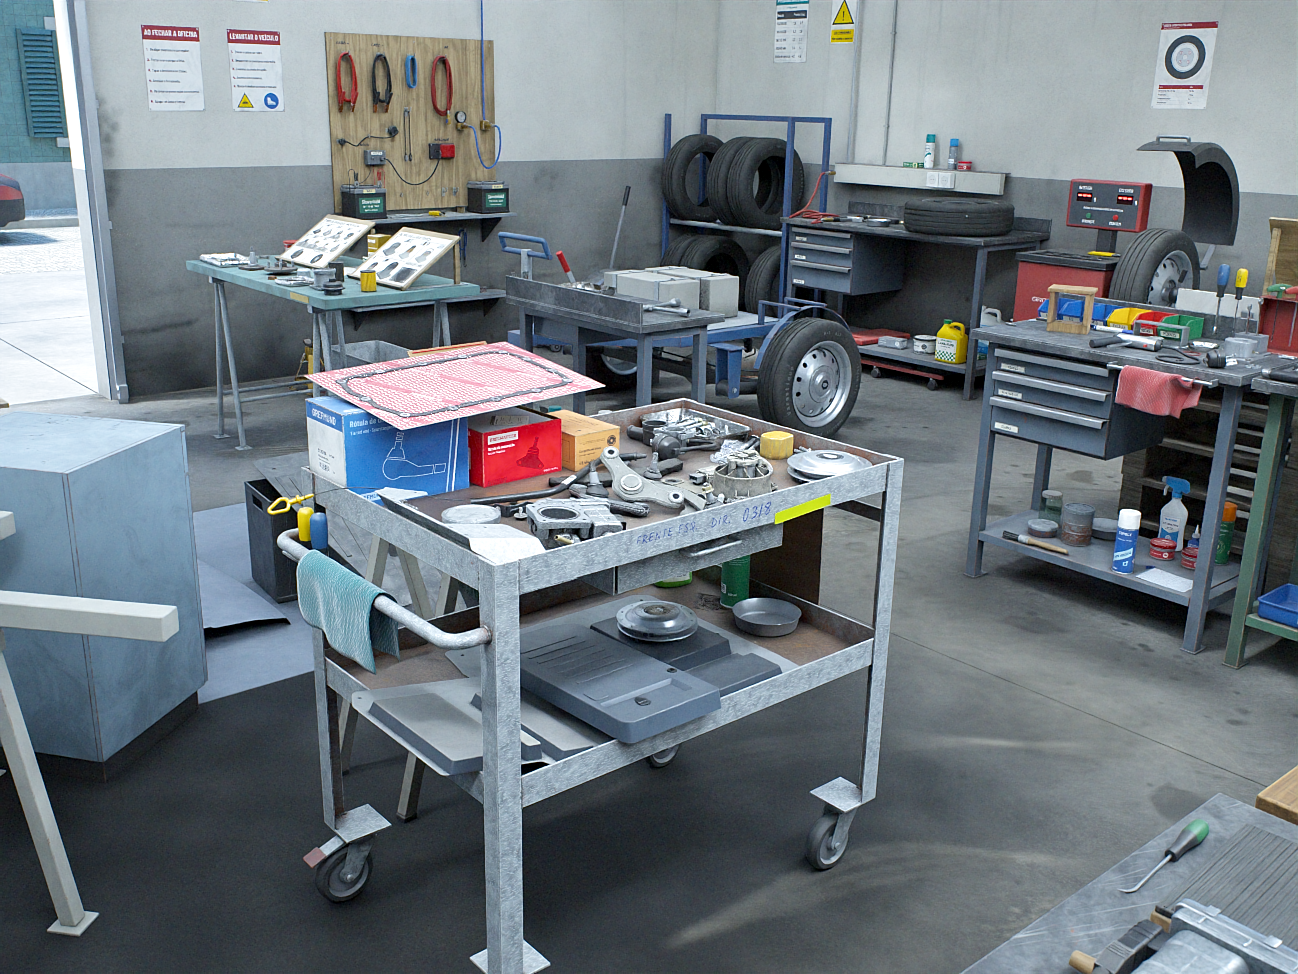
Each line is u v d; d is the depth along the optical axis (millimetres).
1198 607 3757
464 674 2459
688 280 6040
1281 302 3823
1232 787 3055
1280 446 3515
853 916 2544
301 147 7016
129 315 6628
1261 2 6006
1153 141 5911
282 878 2634
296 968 2364
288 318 7212
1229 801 1298
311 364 6885
